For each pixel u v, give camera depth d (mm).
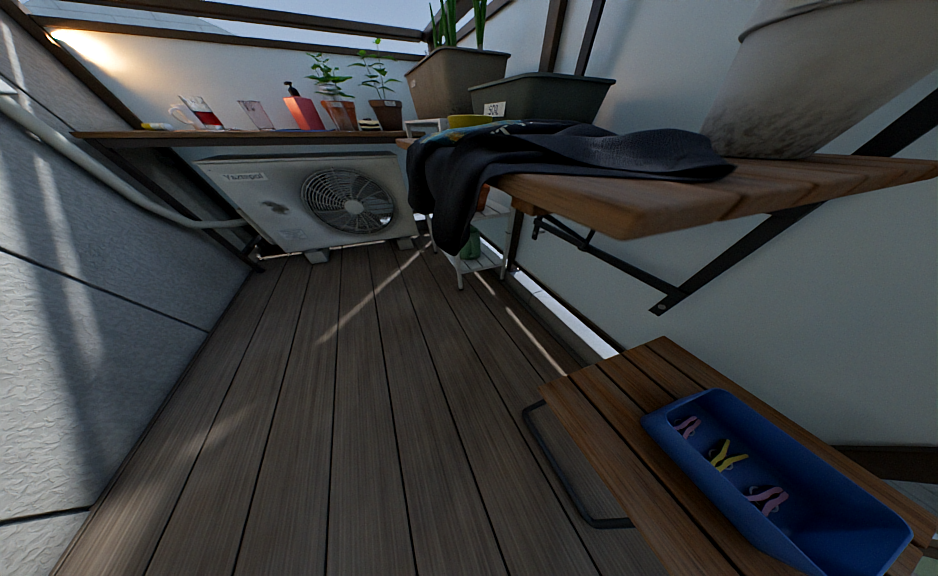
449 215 194
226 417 593
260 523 436
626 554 407
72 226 588
